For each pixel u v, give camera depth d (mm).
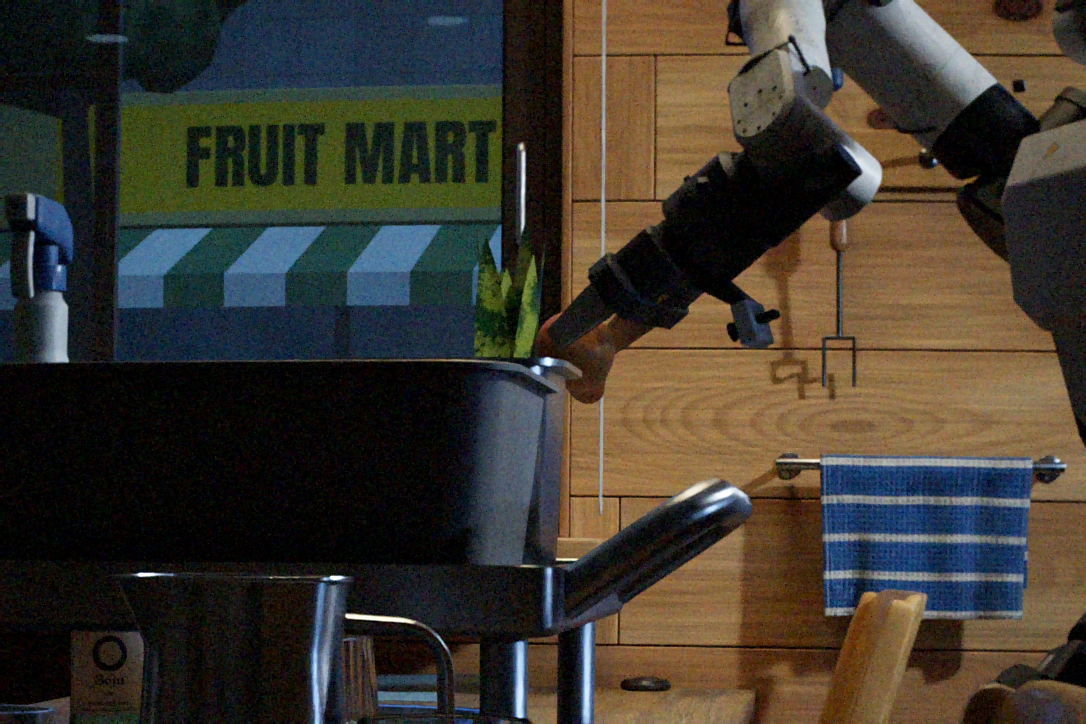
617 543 1295
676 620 3012
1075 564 2936
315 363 1286
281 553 1311
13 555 1335
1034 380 2934
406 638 3064
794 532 2986
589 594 1297
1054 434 2933
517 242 3025
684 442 3002
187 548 1319
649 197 2997
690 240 2026
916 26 2163
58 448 1322
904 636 2468
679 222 2029
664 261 2038
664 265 2038
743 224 2011
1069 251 1940
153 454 1314
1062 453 2933
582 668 1660
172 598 1048
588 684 1663
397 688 2882
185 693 1048
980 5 2926
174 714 1051
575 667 1659
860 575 2915
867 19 2164
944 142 2165
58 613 1301
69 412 1318
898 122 2199
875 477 2903
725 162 2017
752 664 3000
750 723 2744
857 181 2011
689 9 2981
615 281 2042
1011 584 2878
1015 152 2141
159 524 1319
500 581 1264
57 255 1634
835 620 2983
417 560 1301
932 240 2947
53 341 1624
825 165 1959
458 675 2874
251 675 1043
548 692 2897
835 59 2204
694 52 2982
